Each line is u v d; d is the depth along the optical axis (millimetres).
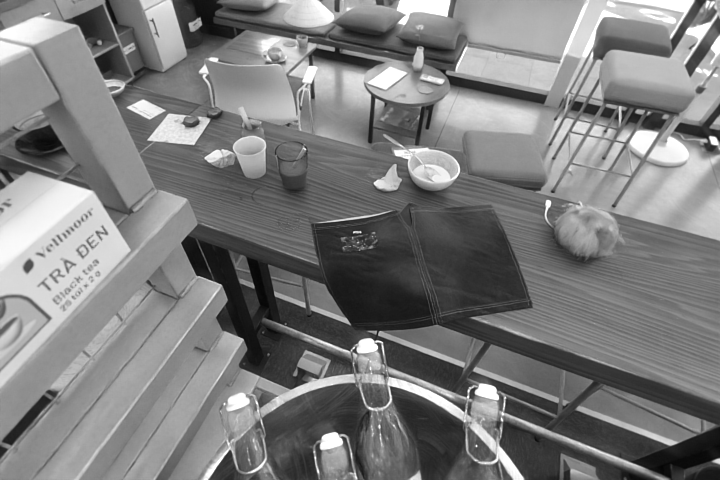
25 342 286
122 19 3139
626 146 2430
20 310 276
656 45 2179
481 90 3284
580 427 1561
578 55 2831
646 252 806
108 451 408
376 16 2795
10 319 271
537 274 764
